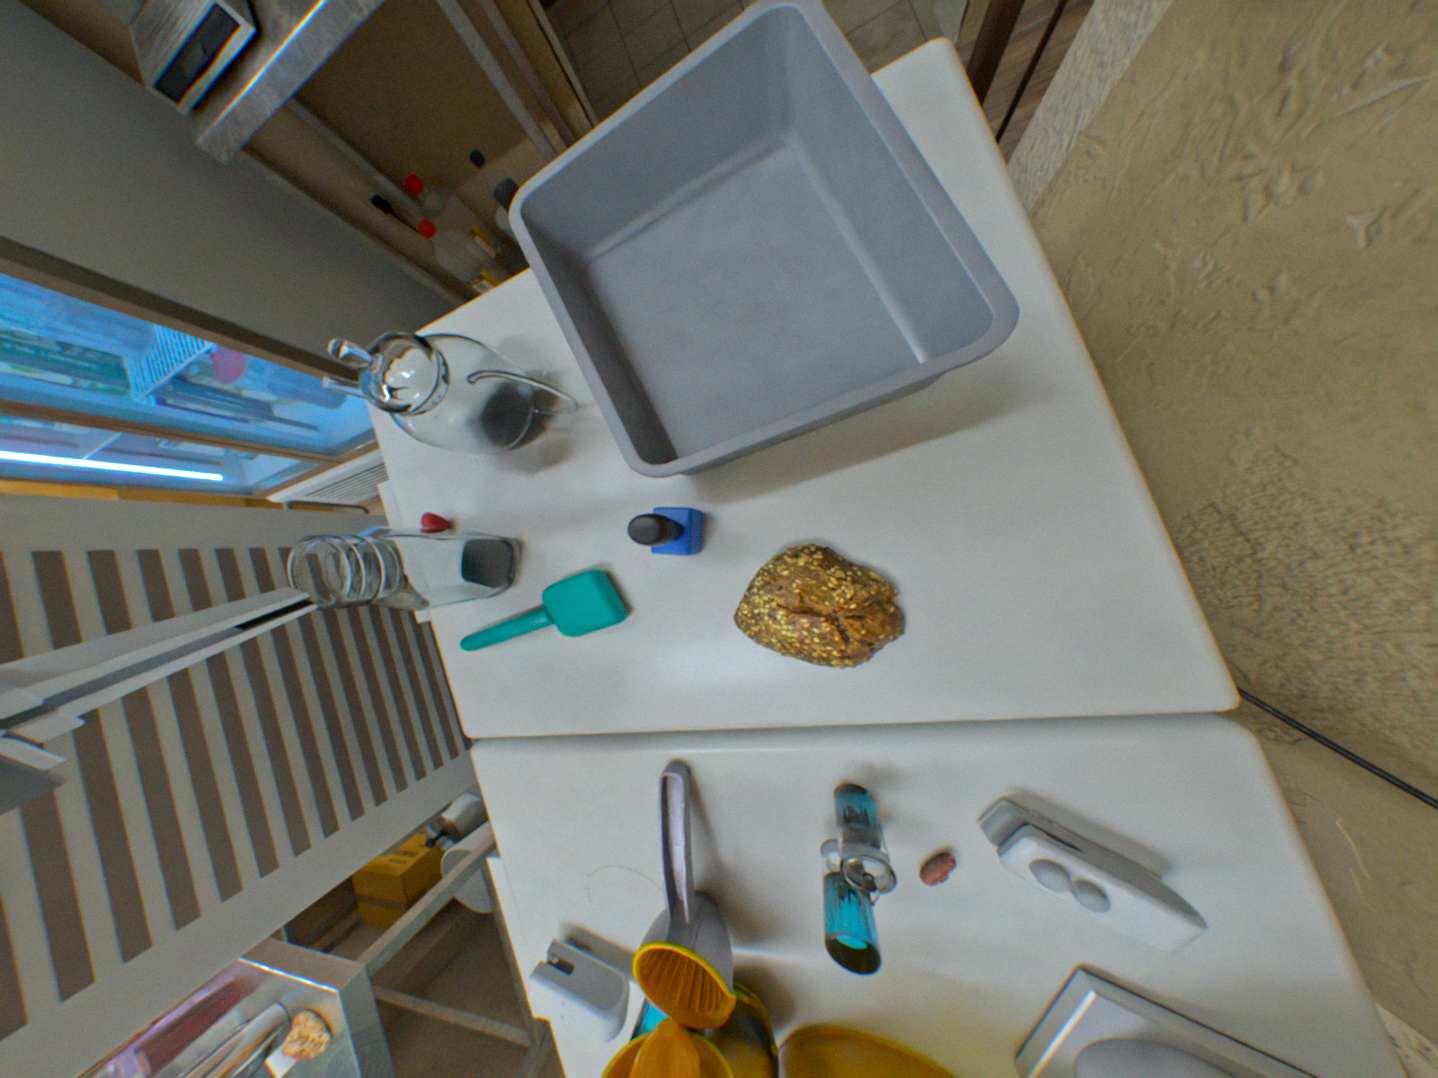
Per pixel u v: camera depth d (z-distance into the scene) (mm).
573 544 313
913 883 240
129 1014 271
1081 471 203
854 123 186
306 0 493
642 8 1169
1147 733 202
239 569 399
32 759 140
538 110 872
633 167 241
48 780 138
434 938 1182
